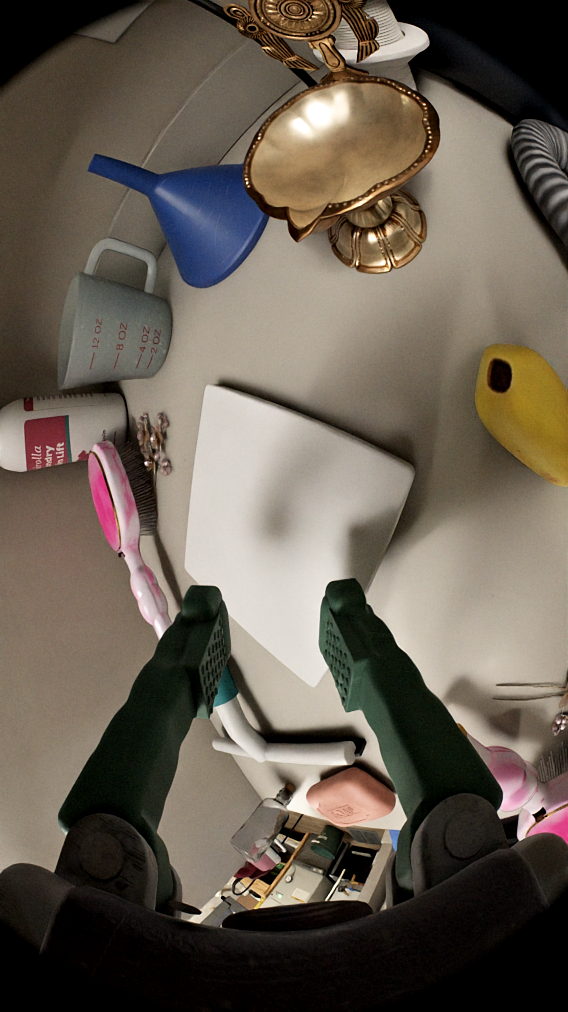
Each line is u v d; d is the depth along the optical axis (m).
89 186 0.103
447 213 0.070
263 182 0.071
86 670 0.228
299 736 0.203
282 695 0.205
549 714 0.066
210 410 0.172
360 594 0.094
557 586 0.071
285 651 0.168
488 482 0.094
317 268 0.124
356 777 0.150
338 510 0.129
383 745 0.052
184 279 0.182
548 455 0.050
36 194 0.071
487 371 0.051
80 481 0.310
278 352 0.152
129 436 0.295
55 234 0.120
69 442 0.231
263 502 0.157
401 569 0.129
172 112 0.078
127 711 0.052
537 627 0.079
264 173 0.070
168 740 0.050
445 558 0.113
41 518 0.250
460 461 0.102
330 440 0.125
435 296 0.091
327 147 0.060
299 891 1.034
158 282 0.218
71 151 0.061
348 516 0.126
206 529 0.196
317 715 0.184
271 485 0.152
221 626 0.098
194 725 0.291
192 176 0.102
